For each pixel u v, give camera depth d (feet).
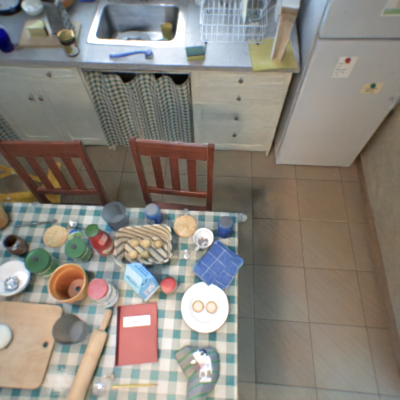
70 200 7.856
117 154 8.444
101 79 6.589
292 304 6.640
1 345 3.975
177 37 6.097
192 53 5.740
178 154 4.778
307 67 5.536
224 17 6.340
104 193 5.733
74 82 6.421
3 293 4.267
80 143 4.650
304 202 7.687
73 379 3.949
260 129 7.296
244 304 6.660
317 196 7.752
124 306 4.276
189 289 4.331
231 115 6.966
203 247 4.468
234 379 3.904
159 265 4.555
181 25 6.250
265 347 6.290
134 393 3.865
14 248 4.436
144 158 8.367
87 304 4.338
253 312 6.586
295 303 6.648
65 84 6.482
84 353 4.072
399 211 6.221
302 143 7.238
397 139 6.406
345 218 7.478
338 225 7.404
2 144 4.713
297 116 6.492
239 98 6.381
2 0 6.256
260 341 6.339
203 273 4.387
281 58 5.642
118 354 4.019
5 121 7.716
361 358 6.181
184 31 6.162
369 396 5.912
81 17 6.425
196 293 4.330
